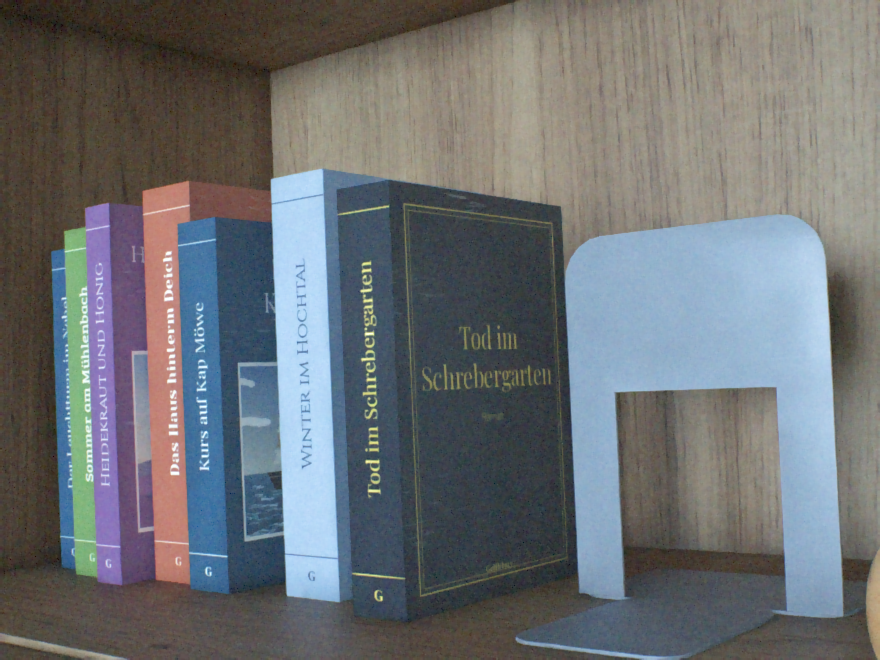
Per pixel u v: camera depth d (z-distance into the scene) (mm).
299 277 579
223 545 598
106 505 643
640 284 530
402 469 511
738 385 500
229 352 605
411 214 526
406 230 522
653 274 526
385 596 515
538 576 585
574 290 552
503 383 572
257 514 614
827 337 476
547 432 598
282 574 625
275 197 590
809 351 481
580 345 550
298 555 579
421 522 519
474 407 553
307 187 576
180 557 636
